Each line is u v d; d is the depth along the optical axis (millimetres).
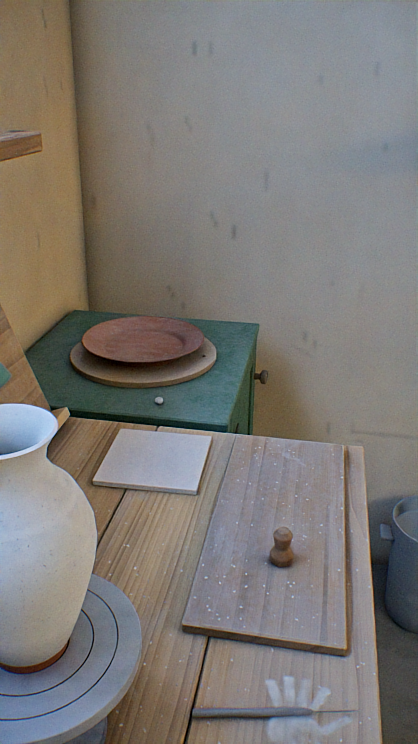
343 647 645
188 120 1494
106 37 1453
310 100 1430
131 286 1689
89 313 1577
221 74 1441
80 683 491
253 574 738
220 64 1433
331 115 1435
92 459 980
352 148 1455
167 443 1008
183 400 1162
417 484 1775
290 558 745
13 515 429
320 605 695
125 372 1239
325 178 1492
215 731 574
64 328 1482
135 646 523
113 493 901
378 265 1551
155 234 1620
